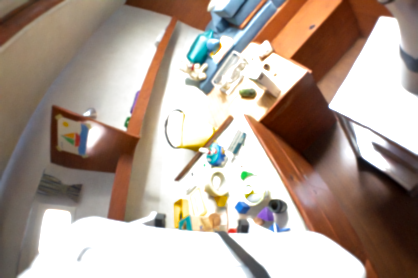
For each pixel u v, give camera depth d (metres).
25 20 0.360
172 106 1.304
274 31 1.167
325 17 0.849
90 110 0.673
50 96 0.842
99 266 0.065
